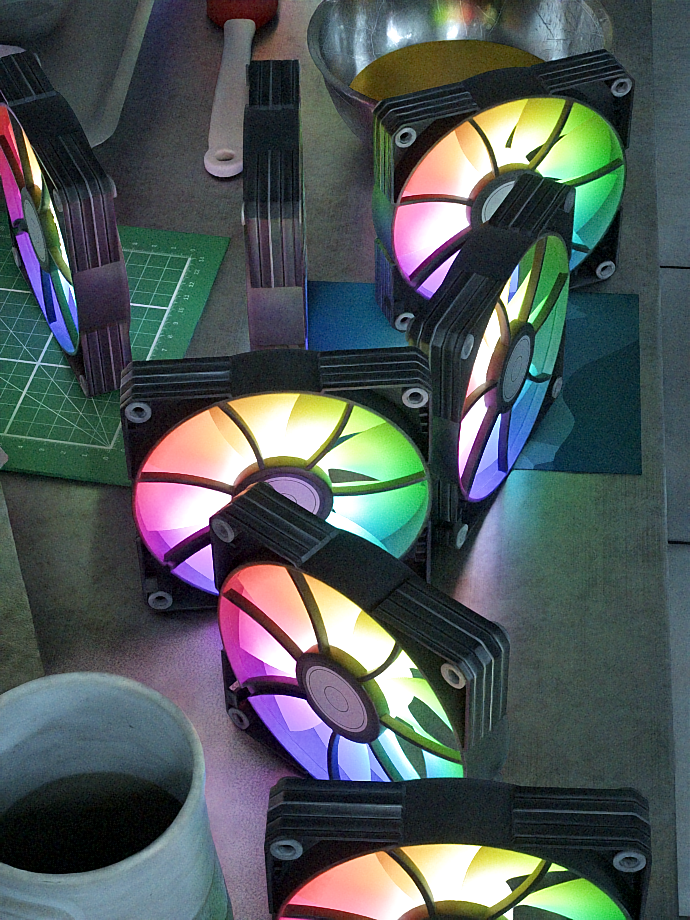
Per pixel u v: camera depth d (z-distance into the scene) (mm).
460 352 802
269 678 778
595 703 822
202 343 986
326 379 784
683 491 2157
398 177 932
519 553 882
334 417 810
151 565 853
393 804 640
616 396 952
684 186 2447
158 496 829
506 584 869
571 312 997
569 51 1115
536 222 853
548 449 928
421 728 746
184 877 647
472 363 822
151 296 1008
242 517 732
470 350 811
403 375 785
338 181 1079
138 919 640
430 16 1142
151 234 1044
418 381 783
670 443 2210
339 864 642
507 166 948
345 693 741
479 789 644
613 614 856
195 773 643
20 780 693
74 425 942
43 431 940
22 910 624
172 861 636
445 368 811
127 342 936
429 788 645
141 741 686
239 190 1075
